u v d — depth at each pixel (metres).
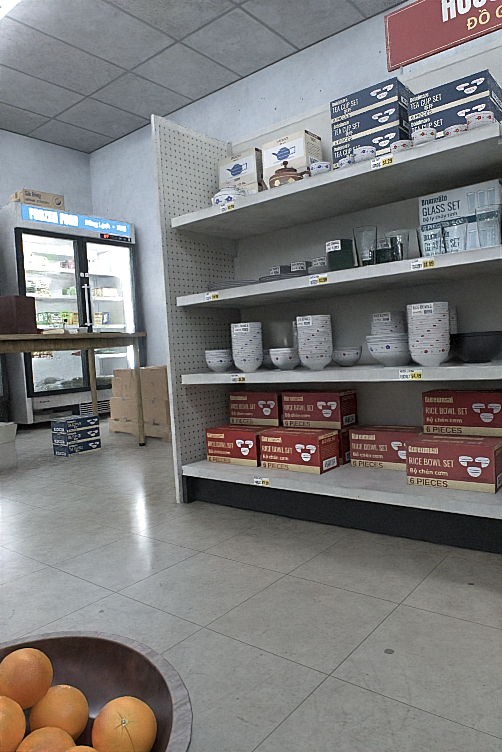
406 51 1.797
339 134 1.748
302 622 1.097
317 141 1.963
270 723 0.799
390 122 1.635
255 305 2.223
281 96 4.428
